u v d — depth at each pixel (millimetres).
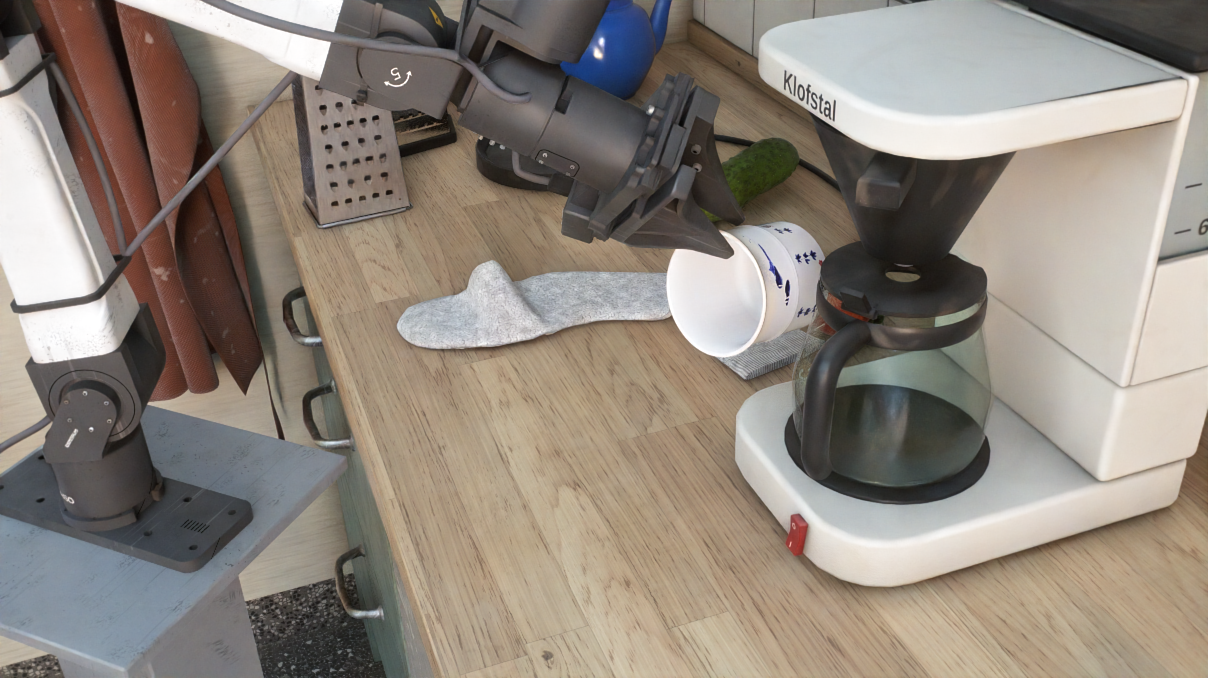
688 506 833
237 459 928
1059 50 675
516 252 1177
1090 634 718
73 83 1406
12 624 782
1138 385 735
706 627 733
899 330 713
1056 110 608
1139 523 802
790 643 719
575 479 863
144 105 1395
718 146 1393
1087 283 737
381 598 1464
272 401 1744
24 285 756
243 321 1648
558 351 1015
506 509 837
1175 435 769
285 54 686
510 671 708
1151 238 679
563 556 793
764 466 804
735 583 765
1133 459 765
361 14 675
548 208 1263
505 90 710
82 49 1344
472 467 880
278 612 1973
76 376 781
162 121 1396
